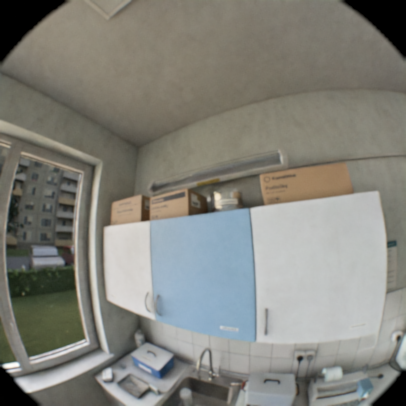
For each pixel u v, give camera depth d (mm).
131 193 1362
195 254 659
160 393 566
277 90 836
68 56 389
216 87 846
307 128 792
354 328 326
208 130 1120
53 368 424
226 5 309
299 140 811
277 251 516
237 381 668
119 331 958
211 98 944
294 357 599
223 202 719
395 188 500
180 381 690
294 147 822
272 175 590
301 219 494
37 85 443
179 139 1239
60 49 319
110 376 601
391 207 511
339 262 410
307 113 796
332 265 420
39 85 453
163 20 374
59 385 324
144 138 1342
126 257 862
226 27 433
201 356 661
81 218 987
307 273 456
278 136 874
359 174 627
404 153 446
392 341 314
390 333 348
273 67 656
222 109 1057
